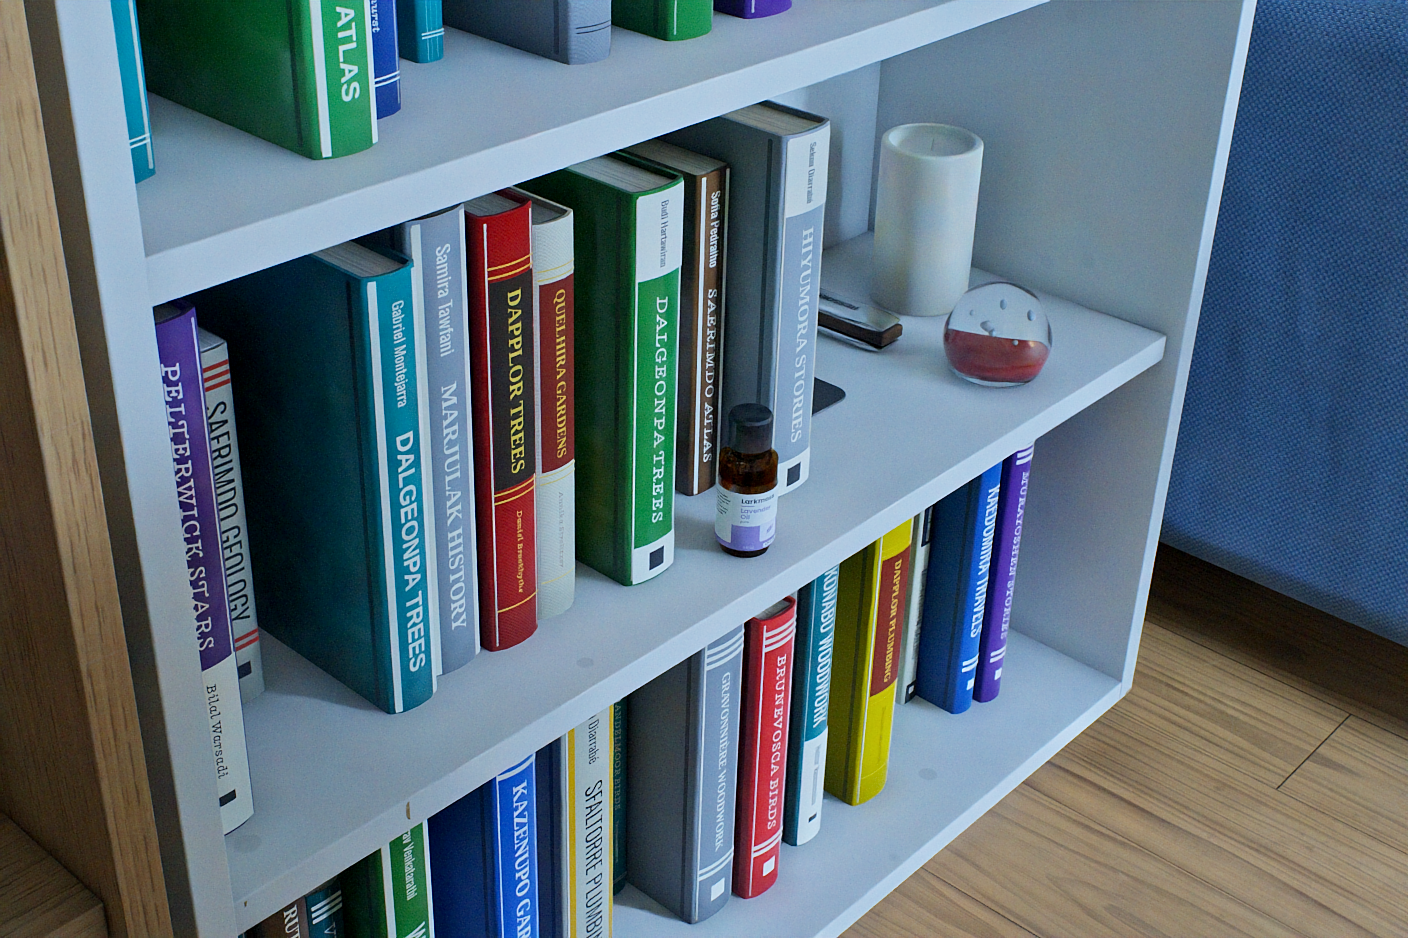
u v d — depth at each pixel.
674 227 0.869
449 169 0.685
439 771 0.818
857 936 1.239
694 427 1.013
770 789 1.120
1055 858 1.311
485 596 0.883
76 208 0.566
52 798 0.660
